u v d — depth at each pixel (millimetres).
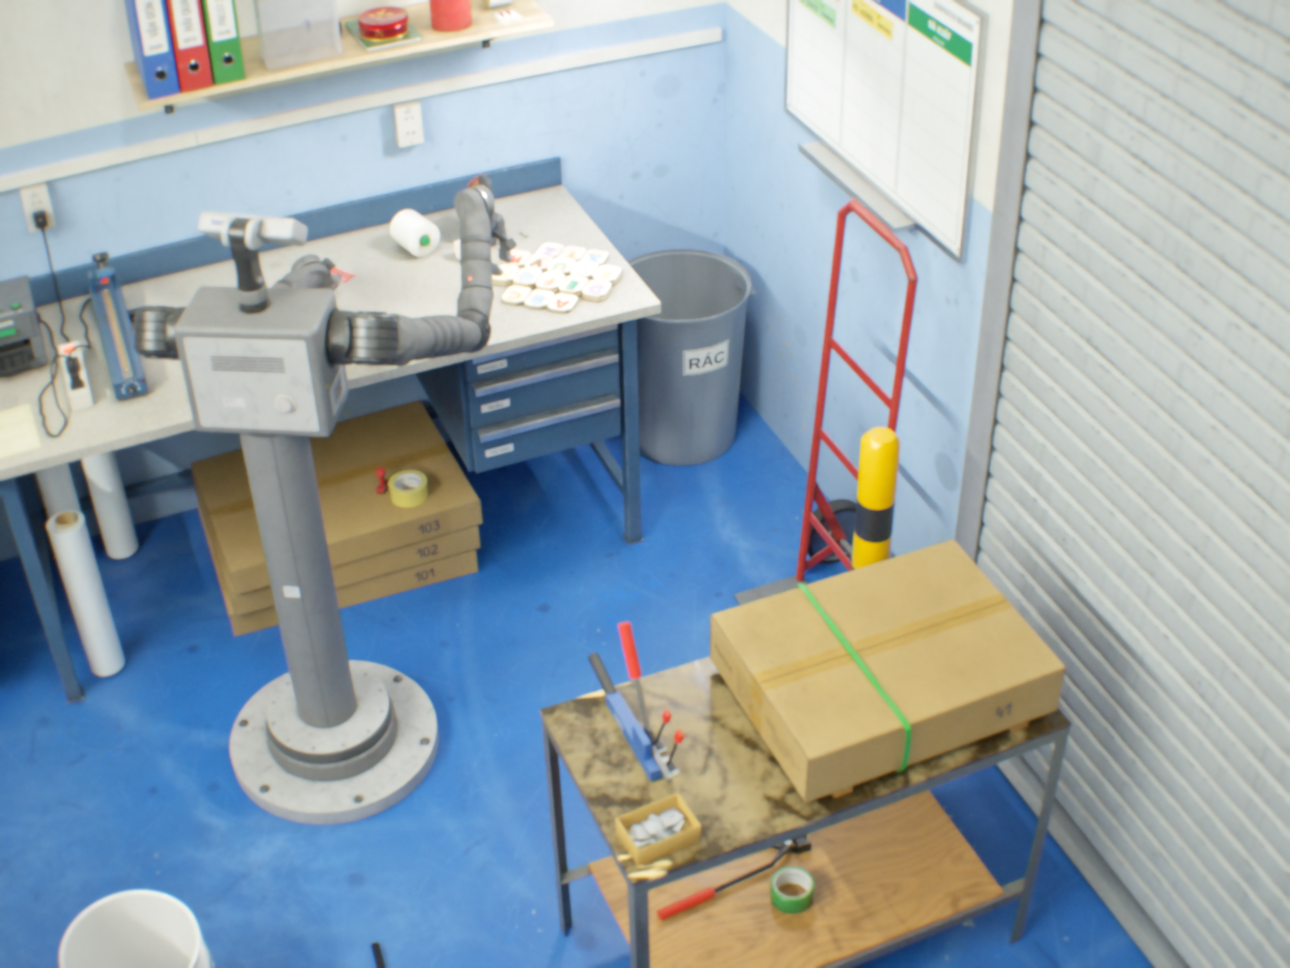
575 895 3779
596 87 4708
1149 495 3219
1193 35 2737
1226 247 2796
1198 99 2758
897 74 3874
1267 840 3115
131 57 4089
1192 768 3297
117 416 3925
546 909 3746
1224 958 3337
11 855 3858
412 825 3953
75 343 4119
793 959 3371
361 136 4495
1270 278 2706
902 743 3048
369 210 4614
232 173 4396
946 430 4145
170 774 4084
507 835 3927
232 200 4442
